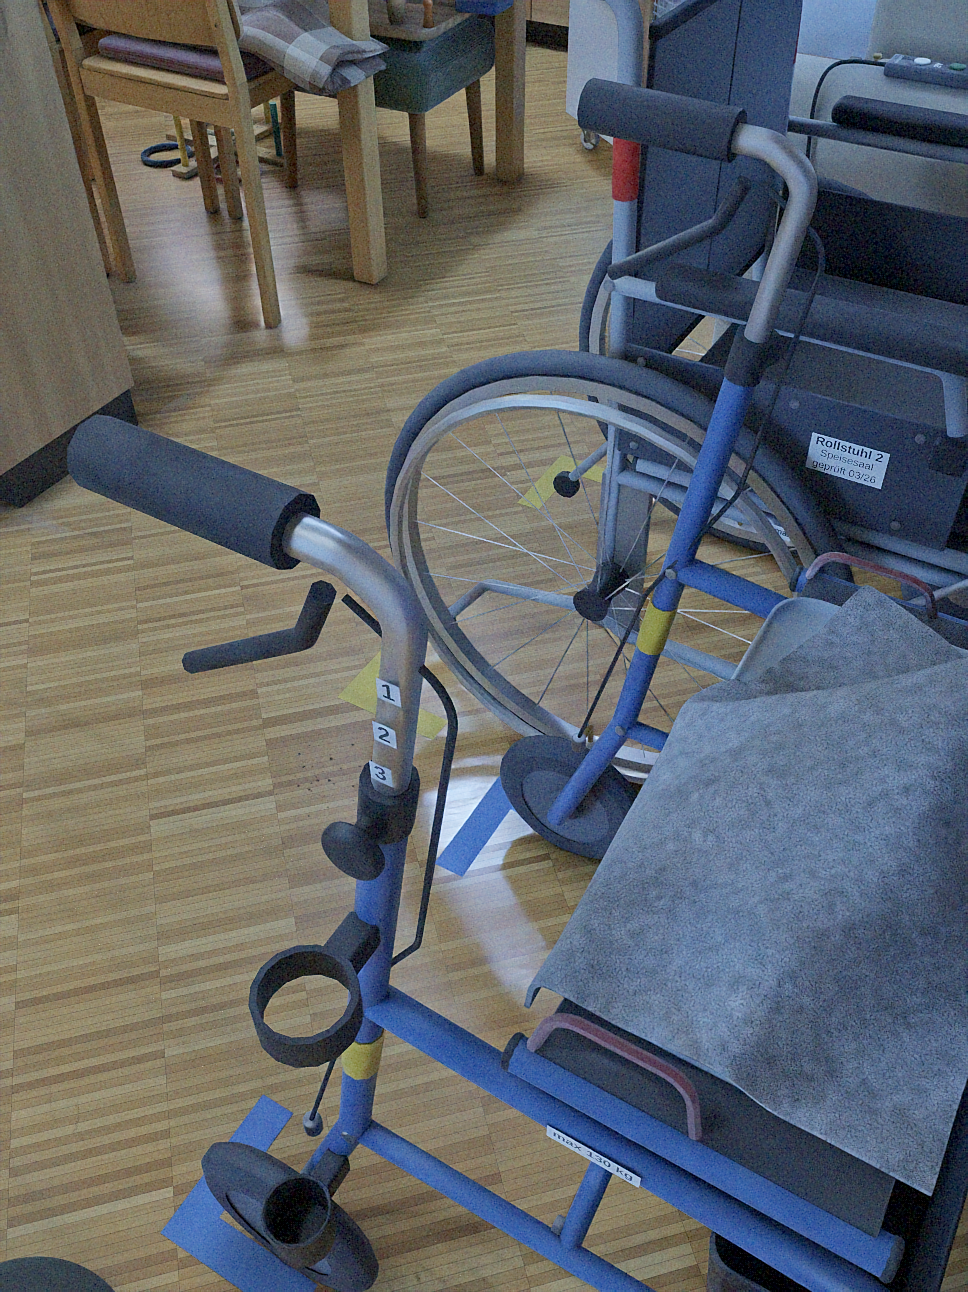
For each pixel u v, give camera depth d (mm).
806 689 856
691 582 1013
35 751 1579
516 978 1324
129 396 2102
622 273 869
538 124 3187
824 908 652
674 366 1154
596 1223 1133
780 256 793
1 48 1637
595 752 1234
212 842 1466
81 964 1344
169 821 1491
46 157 1765
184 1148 1191
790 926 645
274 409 2180
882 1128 612
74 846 1465
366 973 682
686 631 1732
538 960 1340
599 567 1298
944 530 1109
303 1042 587
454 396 1268
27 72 1686
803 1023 636
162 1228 1135
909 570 1164
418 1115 1212
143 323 2421
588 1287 1092
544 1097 682
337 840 545
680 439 1204
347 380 2250
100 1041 1276
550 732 1544
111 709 1633
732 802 718
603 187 2883
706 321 2397
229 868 1438
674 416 1133
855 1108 620
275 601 1792
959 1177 870
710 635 1726
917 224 1396
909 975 661
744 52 1187
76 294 1908
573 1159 1178
